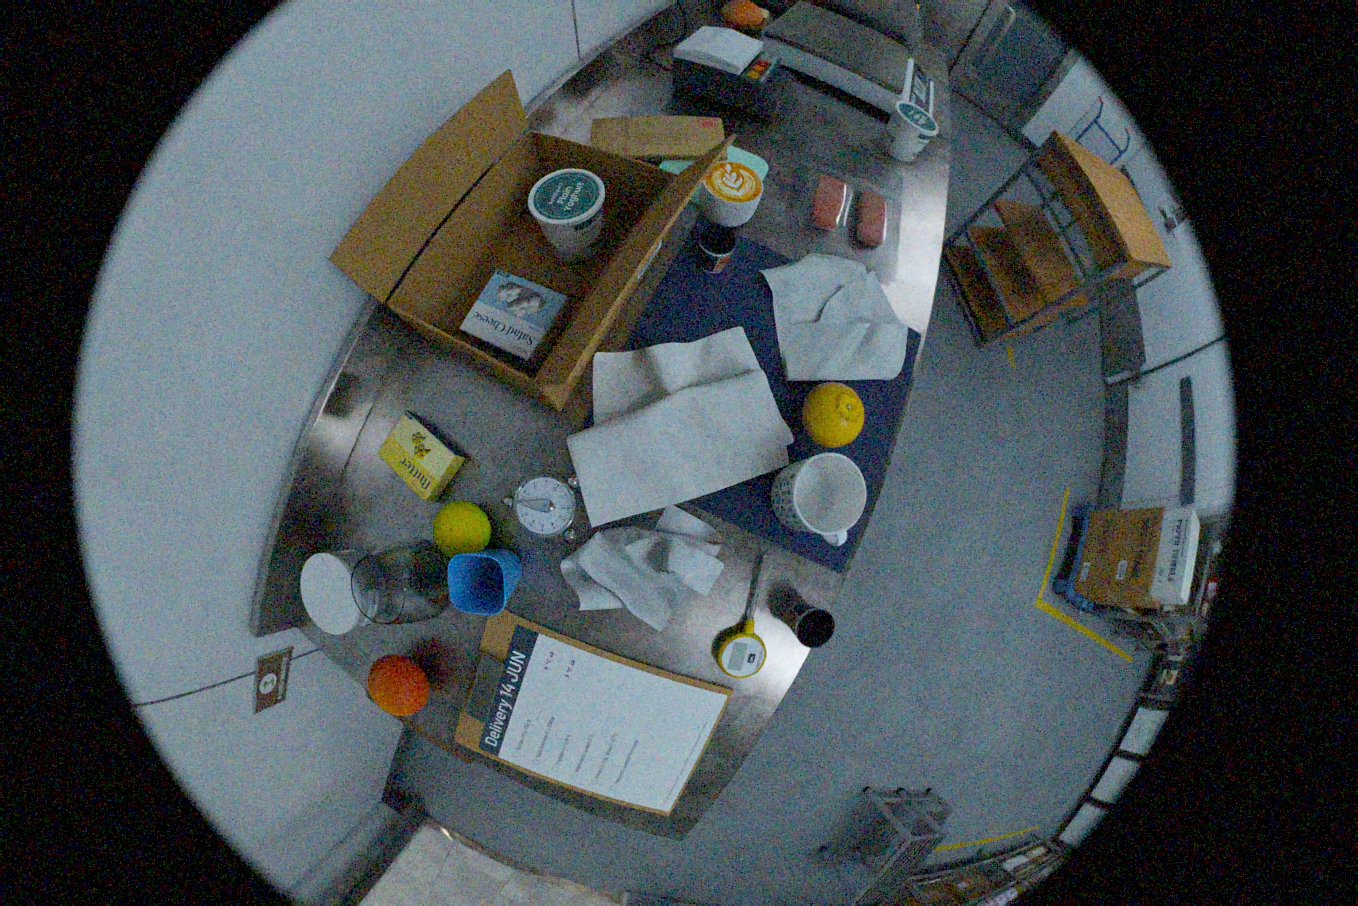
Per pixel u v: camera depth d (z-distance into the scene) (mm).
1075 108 1038
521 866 1168
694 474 499
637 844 1214
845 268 548
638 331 547
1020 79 1281
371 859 711
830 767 1275
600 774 461
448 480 507
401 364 537
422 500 512
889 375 528
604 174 492
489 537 476
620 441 496
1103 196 581
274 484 399
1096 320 1606
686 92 621
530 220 565
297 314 344
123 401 135
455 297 532
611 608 463
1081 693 1279
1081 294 1082
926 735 1289
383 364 512
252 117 146
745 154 593
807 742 1294
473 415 529
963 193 1665
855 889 1138
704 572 465
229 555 334
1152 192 740
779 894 1153
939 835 822
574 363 311
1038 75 1090
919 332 559
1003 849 1095
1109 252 668
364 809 935
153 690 144
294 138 212
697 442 505
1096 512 1258
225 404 284
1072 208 751
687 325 549
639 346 544
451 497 514
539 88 493
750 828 1231
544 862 1181
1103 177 608
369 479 514
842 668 1338
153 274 130
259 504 378
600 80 582
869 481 525
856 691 1324
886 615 1367
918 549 1402
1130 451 1248
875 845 1194
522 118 425
